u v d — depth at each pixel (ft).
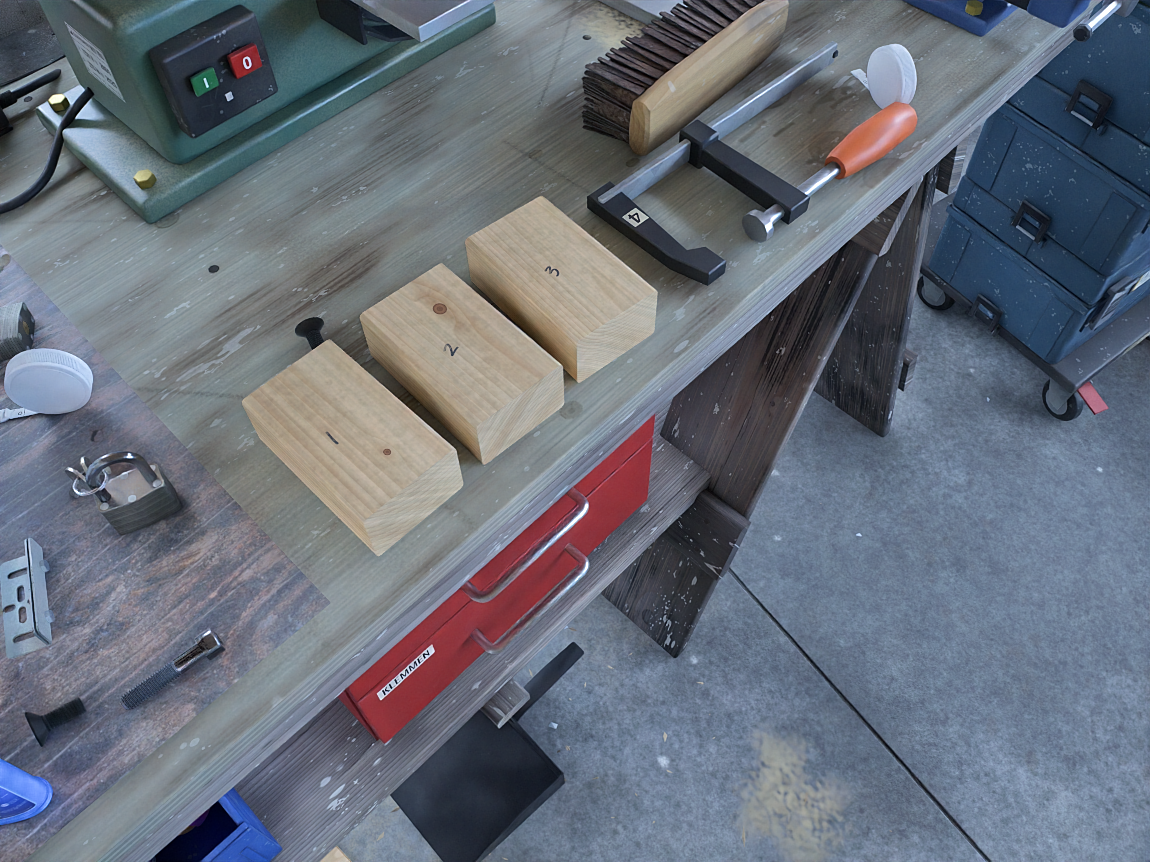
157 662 1.701
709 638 4.652
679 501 3.868
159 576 1.799
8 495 1.905
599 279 2.034
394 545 1.839
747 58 2.573
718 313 2.166
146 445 1.971
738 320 2.290
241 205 2.394
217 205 2.396
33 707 1.653
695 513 3.987
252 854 2.912
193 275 2.257
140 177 2.316
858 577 4.826
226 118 2.291
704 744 4.358
